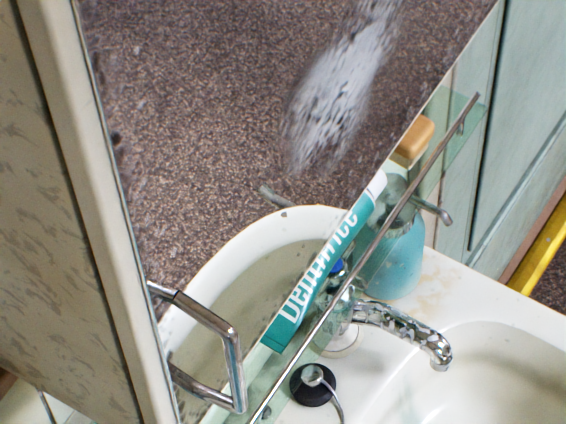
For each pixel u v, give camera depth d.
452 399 1.410
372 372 1.305
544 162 2.146
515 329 1.329
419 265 1.310
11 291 0.704
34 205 0.595
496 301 1.334
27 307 0.710
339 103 0.739
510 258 2.291
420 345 1.224
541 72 1.844
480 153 1.792
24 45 0.485
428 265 1.352
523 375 1.376
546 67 1.856
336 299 1.018
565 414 1.376
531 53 1.742
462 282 1.343
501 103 1.730
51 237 0.614
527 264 2.305
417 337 1.222
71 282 0.646
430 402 1.404
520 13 1.599
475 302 1.334
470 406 1.411
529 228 2.313
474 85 1.553
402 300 1.336
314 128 0.724
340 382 1.301
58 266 0.638
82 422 1.012
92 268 0.619
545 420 1.392
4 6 0.468
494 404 1.407
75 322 0.688
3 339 0.779
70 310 0.678
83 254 0.610
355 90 0.751
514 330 1.331
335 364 1.309
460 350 1.367
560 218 2.341
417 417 1.400
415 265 1.297
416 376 1.355
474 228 1.956
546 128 2.056
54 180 0.562
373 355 1.312
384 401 1.323
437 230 1.662
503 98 1.726
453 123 1.081
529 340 1.331
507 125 1.819
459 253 1.916
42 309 0.700
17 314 0.729
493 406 1.408
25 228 0.623
